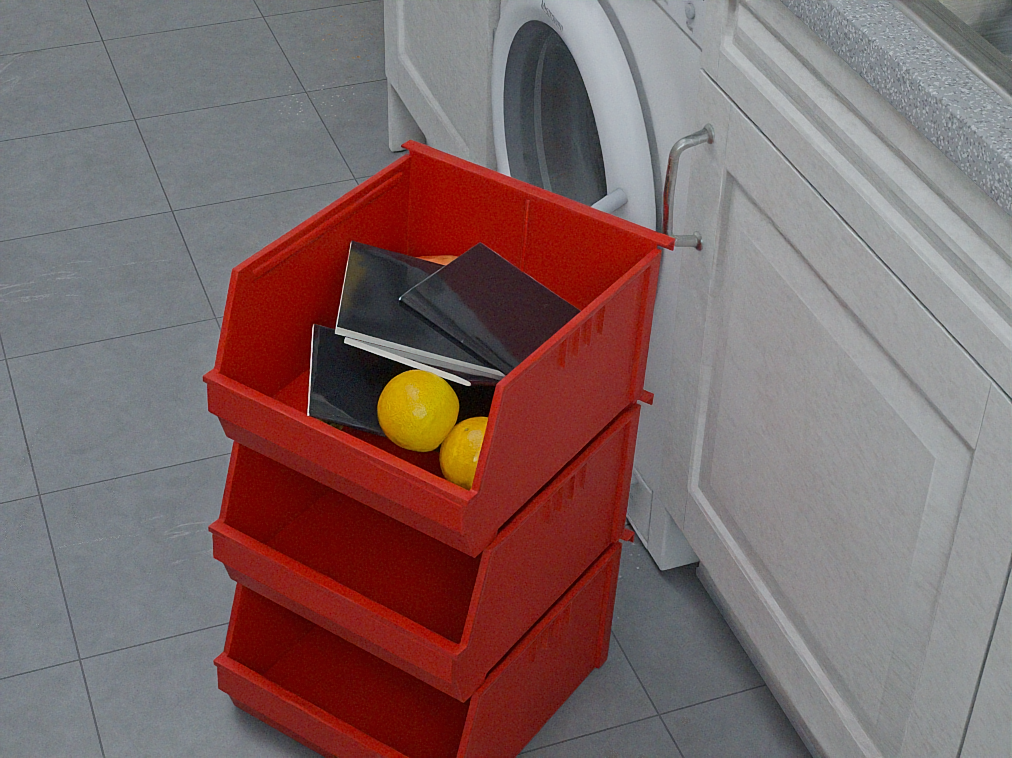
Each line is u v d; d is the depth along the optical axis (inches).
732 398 72.59
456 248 76.27
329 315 74.52
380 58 128.14
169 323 102.65
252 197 113.33
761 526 72.46
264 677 76.75
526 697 76.26
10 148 117.42
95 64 126.60
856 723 68.32
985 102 52.29
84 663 82.00
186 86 124.38
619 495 76.43
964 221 54.06
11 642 82.94
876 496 62.50
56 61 126.83
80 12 132.82
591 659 81.51
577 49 77.52
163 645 82.98
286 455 69.30
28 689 80.70
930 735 62.24
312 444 66.98
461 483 66.26
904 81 54.10
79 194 113.20
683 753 78.56
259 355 71.16
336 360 70.24
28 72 125.49
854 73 57.87
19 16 132.12
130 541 88.41
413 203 76.51
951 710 60.44
